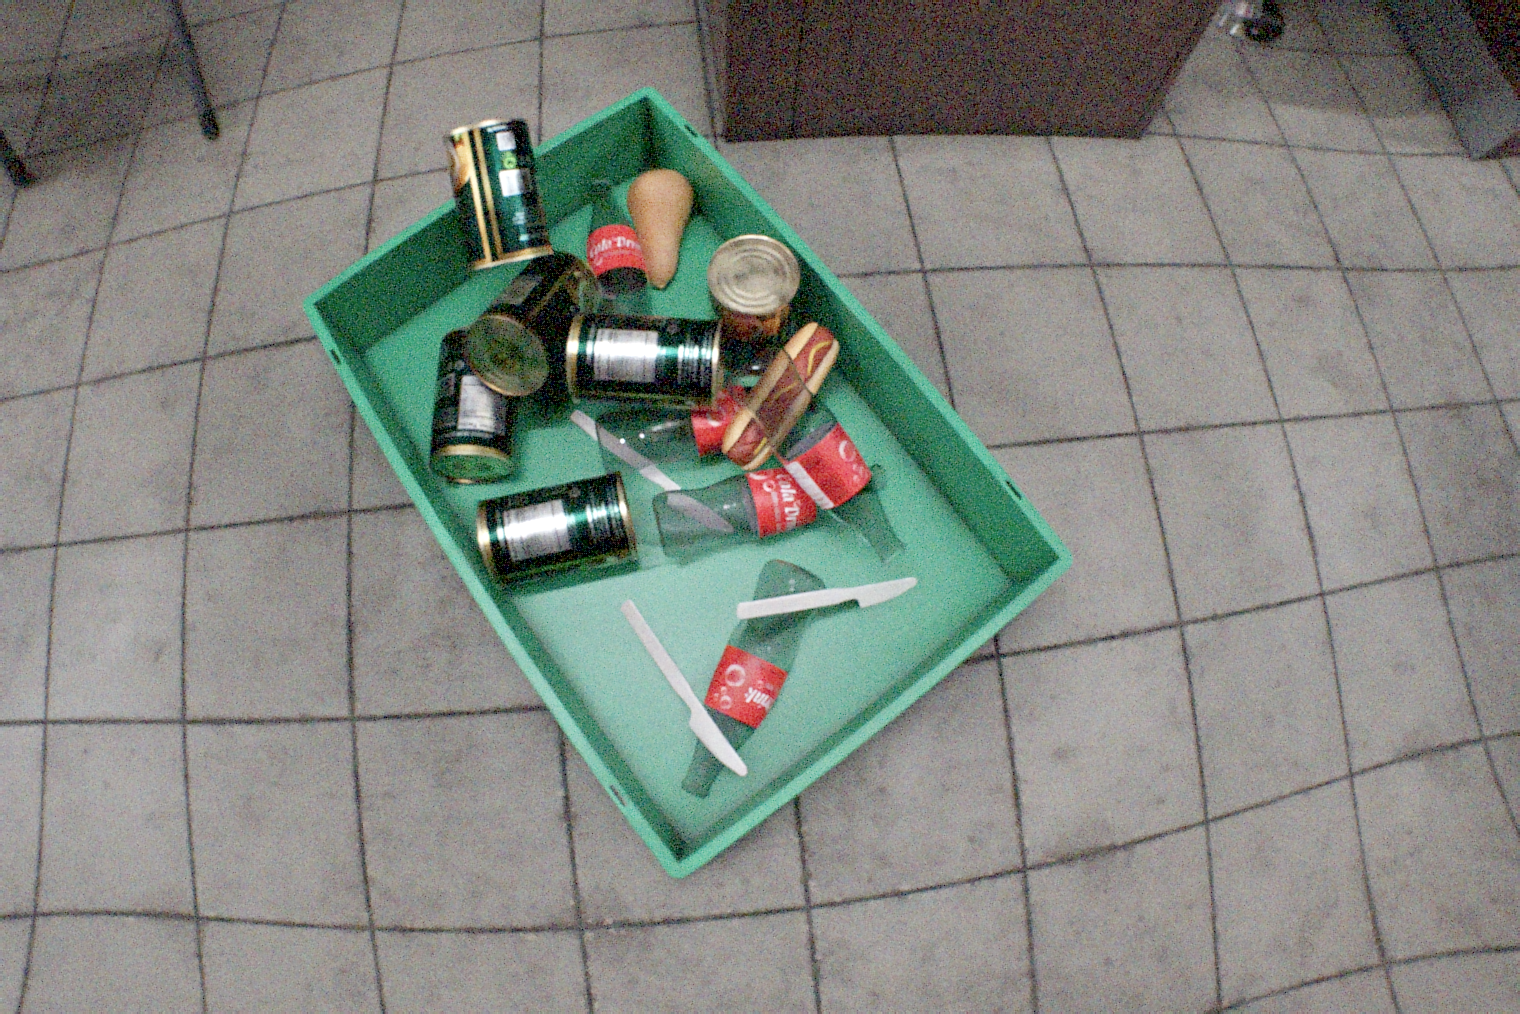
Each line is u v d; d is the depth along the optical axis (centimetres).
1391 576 75.3
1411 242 88.3
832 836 69.0
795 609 67.7
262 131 90.8
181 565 75.1
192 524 76.4
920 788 70.1
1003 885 67.5
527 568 68.7
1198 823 68.6
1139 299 84.0
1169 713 71.7
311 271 84.5
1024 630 74.1
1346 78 96.7
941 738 71.4
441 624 74.0
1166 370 81.7
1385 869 66.4
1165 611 74.5
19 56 96.9
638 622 72.4
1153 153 90.2
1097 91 81.9
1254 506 77.5
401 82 92.4
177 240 86.3
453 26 95.1
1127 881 67.3
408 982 64.5
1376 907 65.3
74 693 71.0
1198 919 65.9
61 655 72.1
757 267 69.9
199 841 67.4
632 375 68.1
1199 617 74.3
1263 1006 63.0
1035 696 72.4
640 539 75.7
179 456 78.4
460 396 71.2
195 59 83.3
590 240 79.6
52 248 86.7
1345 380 81.9
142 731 70.2
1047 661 73.2
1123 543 76.4
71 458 78.4
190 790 68.8
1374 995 63.0
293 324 82.7
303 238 85.8
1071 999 64.2
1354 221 88.8
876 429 78.8
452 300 82.6
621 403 71.0
